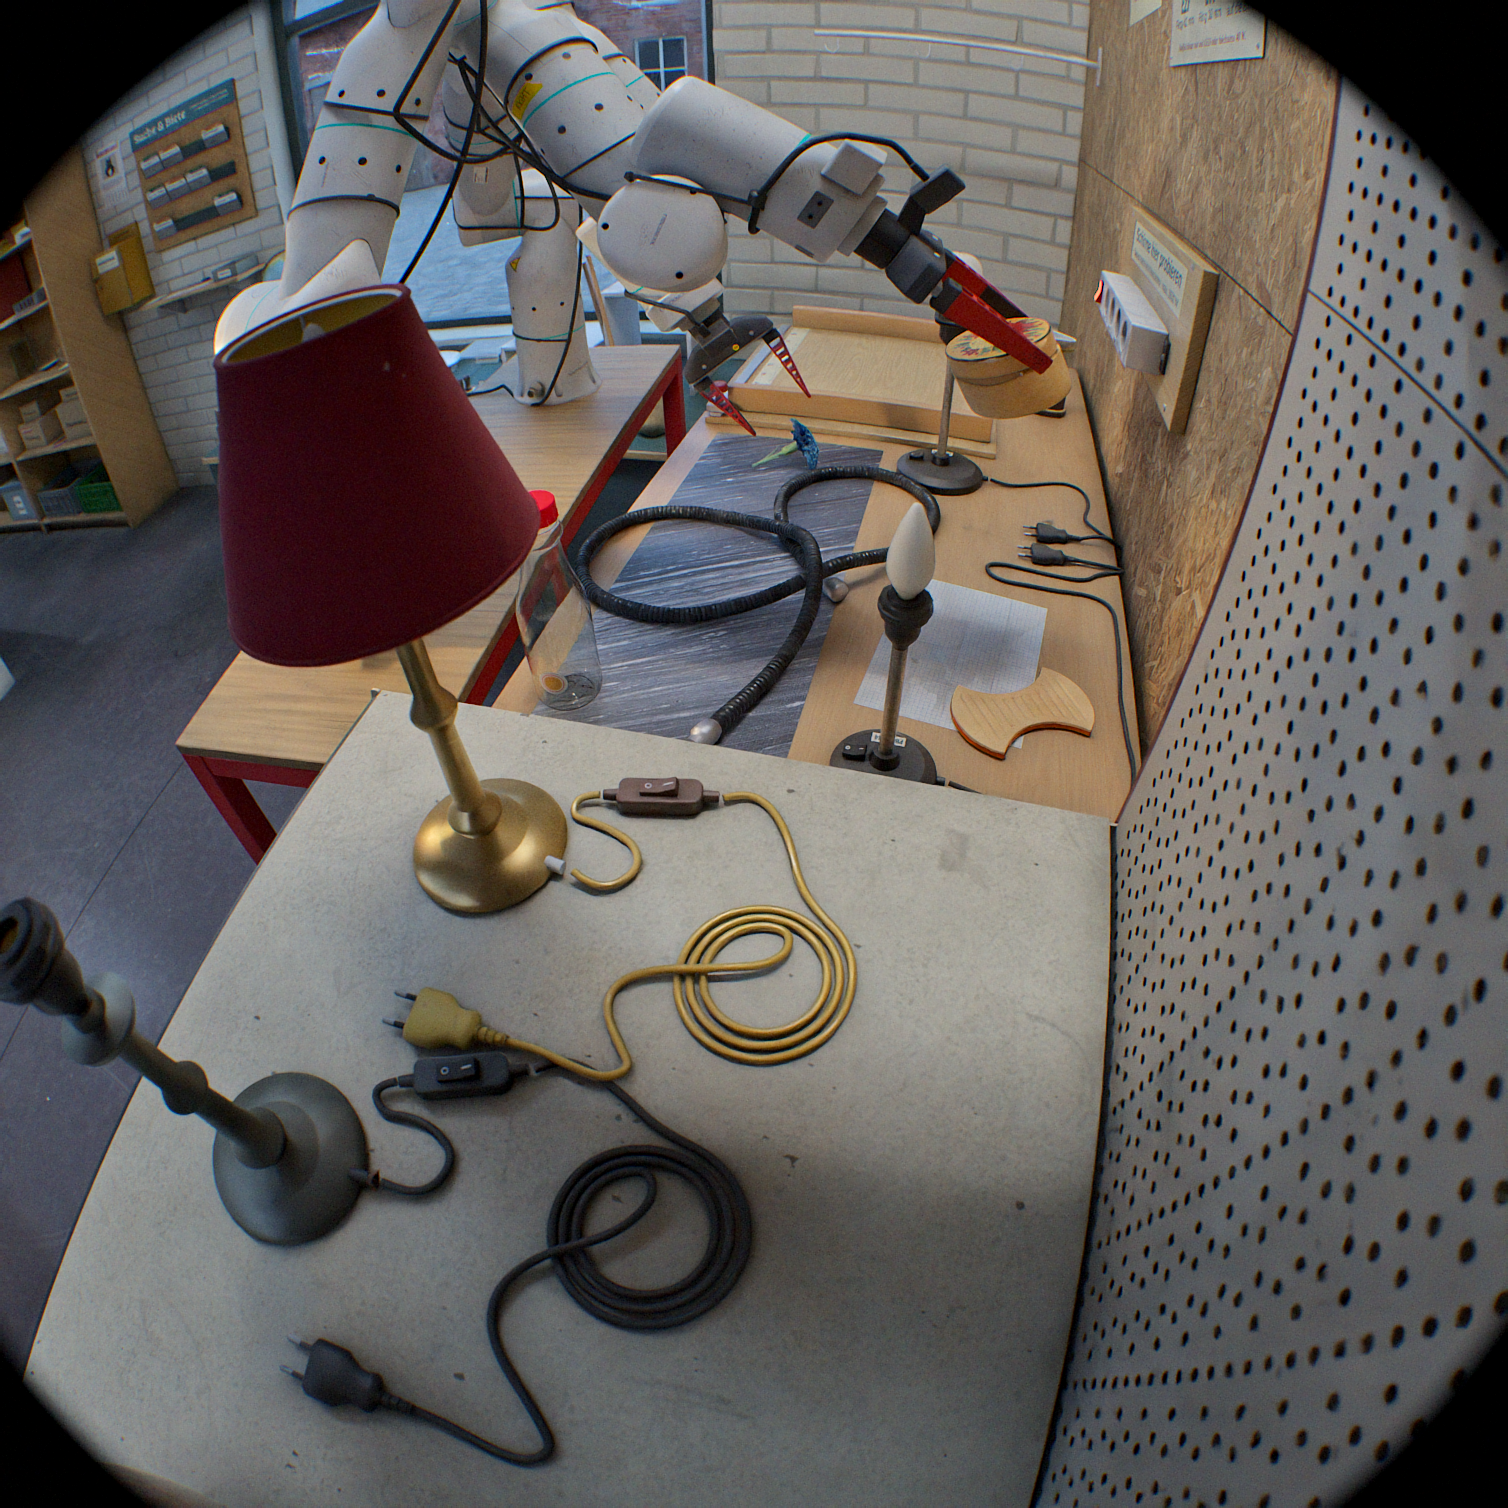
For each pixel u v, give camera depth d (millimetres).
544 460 1139
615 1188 382
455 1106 410
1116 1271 303
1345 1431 108
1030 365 580
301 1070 420
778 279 1980
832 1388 311
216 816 1766
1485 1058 119
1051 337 588
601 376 1362
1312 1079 199
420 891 504
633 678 829
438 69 481
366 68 437
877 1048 429
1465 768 149
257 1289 329
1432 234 137
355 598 293
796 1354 323
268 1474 256
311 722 789
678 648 858
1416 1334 104
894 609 579
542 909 494
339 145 473
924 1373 312
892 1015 442
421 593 304
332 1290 335
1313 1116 191
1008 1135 391
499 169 910
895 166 1643
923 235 567
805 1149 394
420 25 428
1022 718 769
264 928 484
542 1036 439
